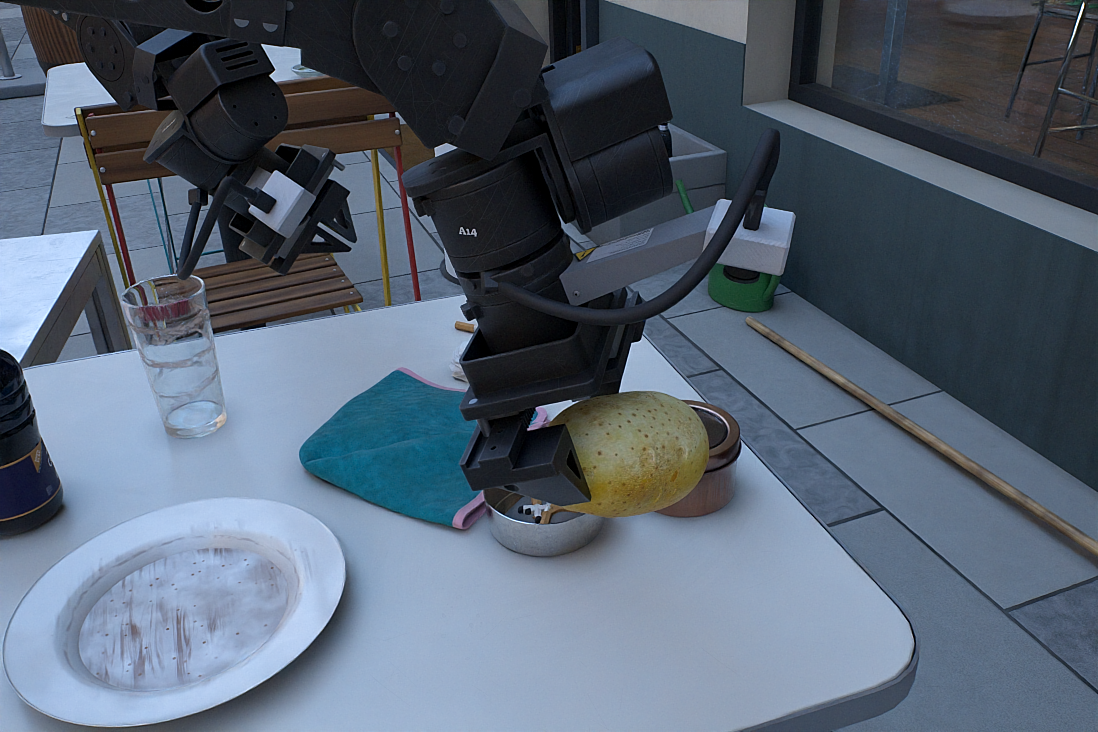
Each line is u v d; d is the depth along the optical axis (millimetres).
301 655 573
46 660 556
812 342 2456
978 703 1442
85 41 727
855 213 2391
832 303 2559
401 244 3155
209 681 538
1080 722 1405
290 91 1390
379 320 966
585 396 444
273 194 684
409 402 791
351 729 524
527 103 410
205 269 1834
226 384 864
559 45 4584
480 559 642
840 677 542
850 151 2359
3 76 5411
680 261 435
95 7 373
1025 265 1925
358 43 385
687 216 449
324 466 712
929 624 1586
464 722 525
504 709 532
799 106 2746
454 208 437
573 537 636
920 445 2037
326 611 579
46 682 540
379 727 524
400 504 687
